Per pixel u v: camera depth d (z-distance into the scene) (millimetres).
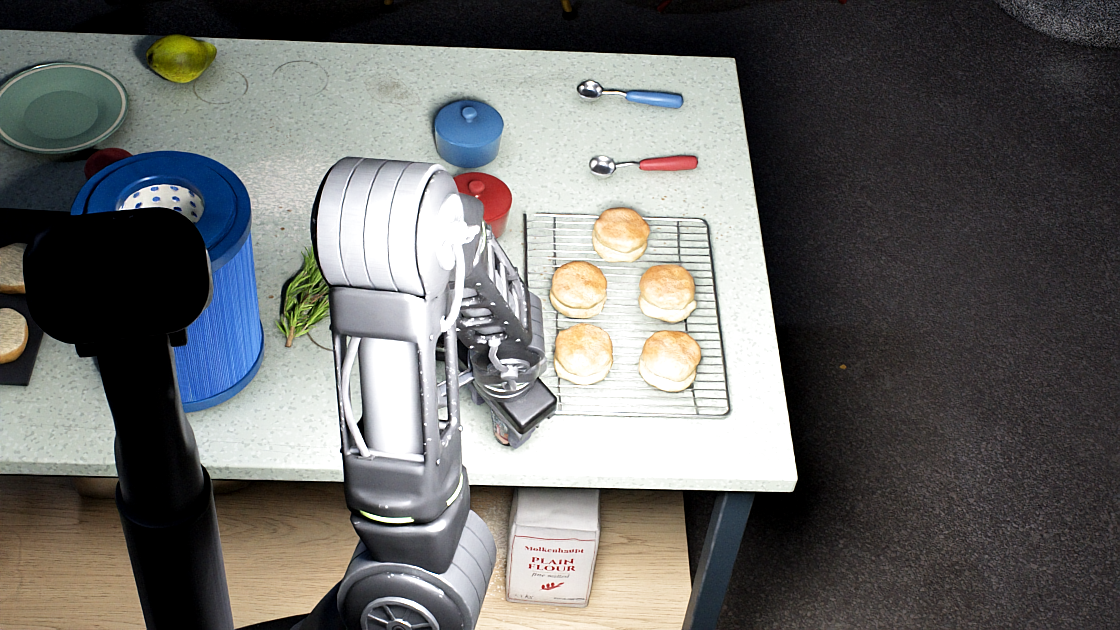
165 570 901
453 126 1981
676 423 1760
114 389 783
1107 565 2582
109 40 2119
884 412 2760
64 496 2262
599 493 2091
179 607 933
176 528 872
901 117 3267
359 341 1145
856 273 2972
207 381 1696
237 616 2155
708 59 2170
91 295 719
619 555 2255
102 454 1686
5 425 1703
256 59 2113
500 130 1987
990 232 3065
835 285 2949
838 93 3304
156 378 782
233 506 2269
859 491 2648
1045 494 2667
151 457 826
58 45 2107
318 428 1725
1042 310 2940
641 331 1844
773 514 2607
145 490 849
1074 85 3368
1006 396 2801
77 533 2224
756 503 2619
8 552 2197
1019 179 3168
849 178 3139
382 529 1196
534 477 1711
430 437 1161
